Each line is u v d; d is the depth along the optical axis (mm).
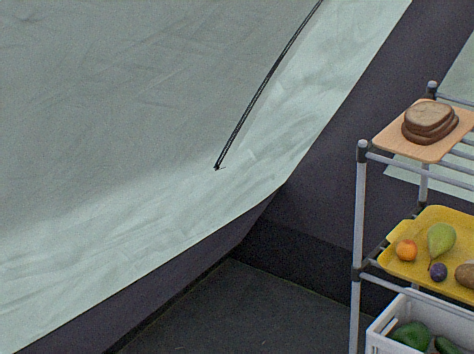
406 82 2495
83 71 1502
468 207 2595
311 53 2190
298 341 2965
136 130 1824
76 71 1490
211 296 3152
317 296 3139
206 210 2538
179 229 2495
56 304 2284
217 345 2958
